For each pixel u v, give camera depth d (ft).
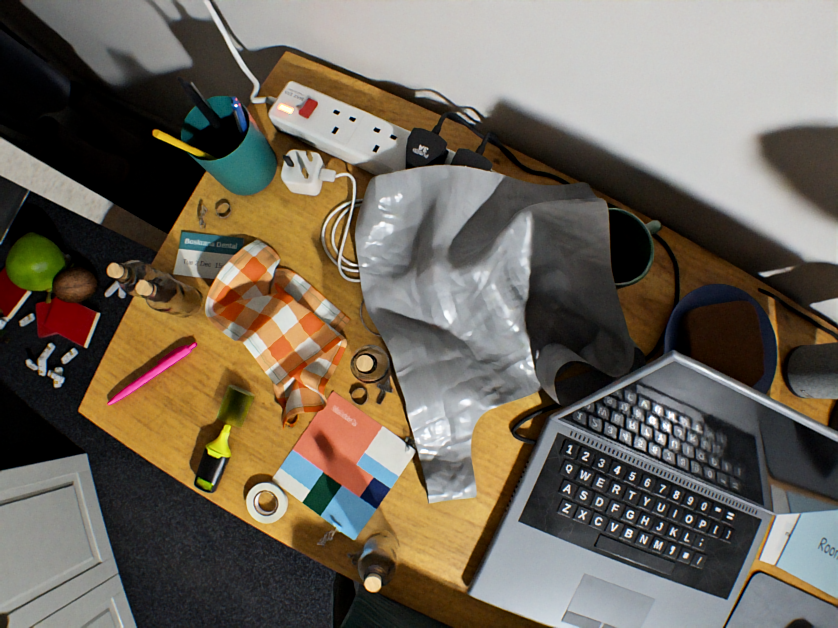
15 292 4.008
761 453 1.142
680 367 0.962
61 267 3.896
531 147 1.823
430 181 1.573
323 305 1.701
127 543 3.798
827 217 1.253
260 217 1.756
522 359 1.622
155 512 3.852
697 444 1.265
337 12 1.548
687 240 1.758
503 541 1.534
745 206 1.451
